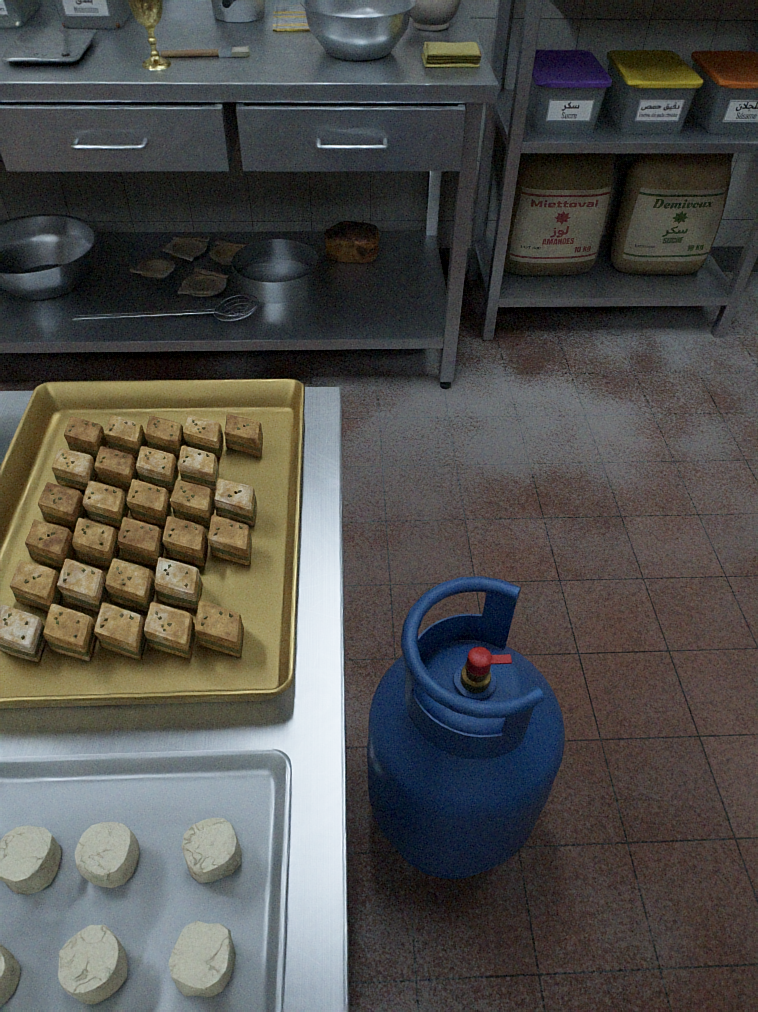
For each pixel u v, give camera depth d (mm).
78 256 2365
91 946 470
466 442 2118
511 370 2351
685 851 1370
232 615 643
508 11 2114
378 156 1725
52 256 2383
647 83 1950
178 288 2306
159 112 1637
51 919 507
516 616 1717
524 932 1275
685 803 1430
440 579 1785
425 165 1744
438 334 2162
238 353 2387
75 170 1718
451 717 1047
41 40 1736
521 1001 1207
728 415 2220
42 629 645
